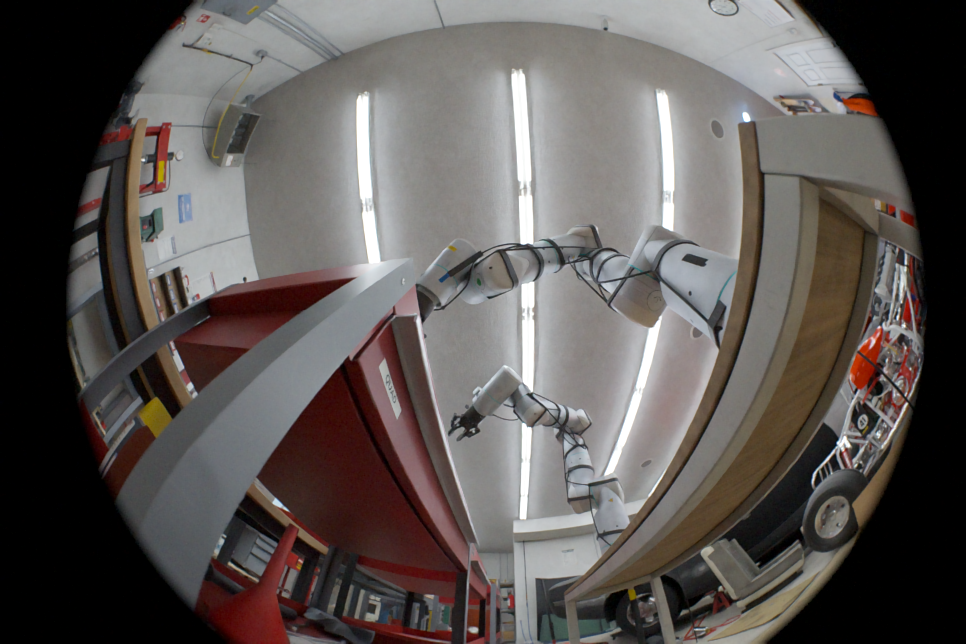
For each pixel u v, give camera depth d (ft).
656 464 12.837
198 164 4.042
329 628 0.522
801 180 0.176
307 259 8.189
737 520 0.859
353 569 1.607
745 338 0.371
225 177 5.641
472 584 1.863
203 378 0.701
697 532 0.988
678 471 0.557
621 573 1.272
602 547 1.881
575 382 10.057
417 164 7.129
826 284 0.331
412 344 0.944
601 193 7.416
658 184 7.180
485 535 16.457
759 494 0.767
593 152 6.930
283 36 2.862
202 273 5.264
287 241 7.896
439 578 1.764
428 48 5.530
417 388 1.022
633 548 0.700
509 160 7.114
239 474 0.196
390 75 5.871
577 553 13.195
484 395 3.117
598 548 13.232
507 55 5.713
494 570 16.867
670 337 9.326
